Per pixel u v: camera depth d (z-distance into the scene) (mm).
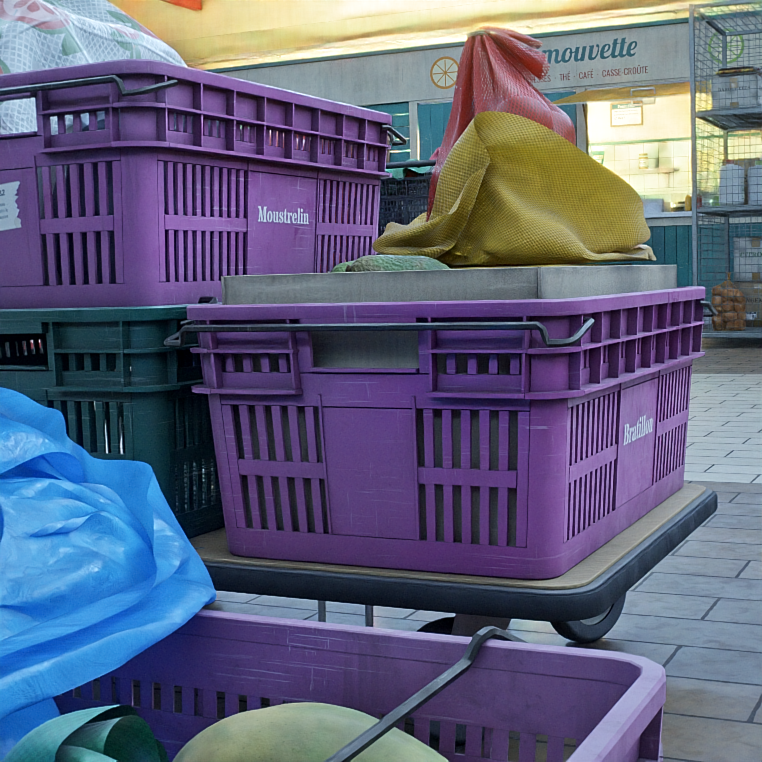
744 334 7202
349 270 1264
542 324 1110
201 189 1415
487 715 726
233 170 1430
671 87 10170
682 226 10668
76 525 798
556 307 1099
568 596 1117
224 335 1248
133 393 1305
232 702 800
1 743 700
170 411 1326
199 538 1378
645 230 1482
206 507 1401
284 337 1220
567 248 1390
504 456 1142
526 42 1549
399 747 653
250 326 1202
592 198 1437
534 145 1409
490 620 1226
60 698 858
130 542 846
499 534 1155
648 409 1410
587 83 10901
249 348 1238
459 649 733
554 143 1409
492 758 726
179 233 1345
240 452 1279
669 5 12557
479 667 728
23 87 1292
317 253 1621
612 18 12924
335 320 1182
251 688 793
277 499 1265
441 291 1172
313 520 1249
